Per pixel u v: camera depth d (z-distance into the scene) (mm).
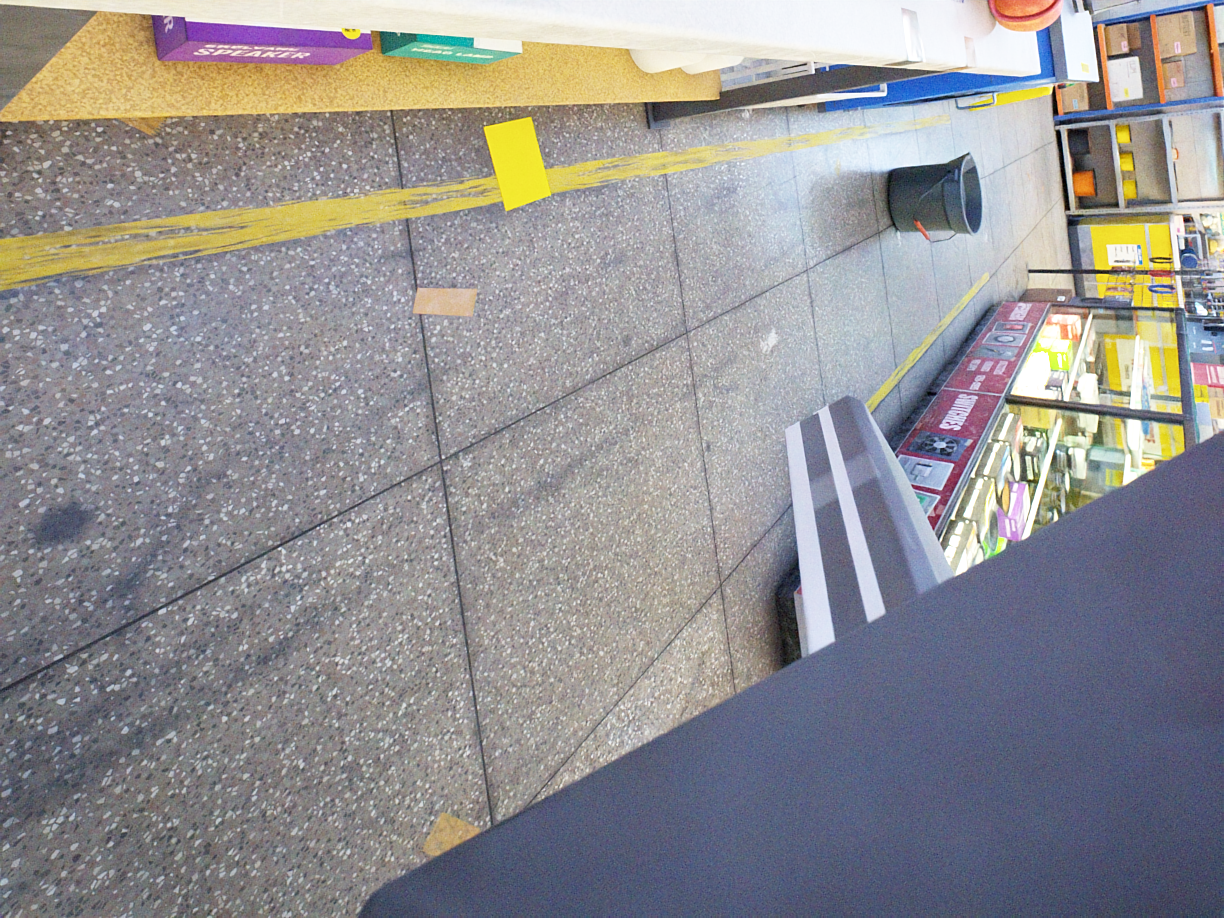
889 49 441
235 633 729
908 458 2119
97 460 651
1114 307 3352
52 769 606
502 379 1042
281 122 818
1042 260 5260
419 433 923
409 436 911
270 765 743
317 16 156
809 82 1173
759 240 1726
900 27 465
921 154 2939
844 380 2062
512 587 1020
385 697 851
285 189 814
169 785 671
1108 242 6425
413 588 894
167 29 547
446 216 990
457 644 938
